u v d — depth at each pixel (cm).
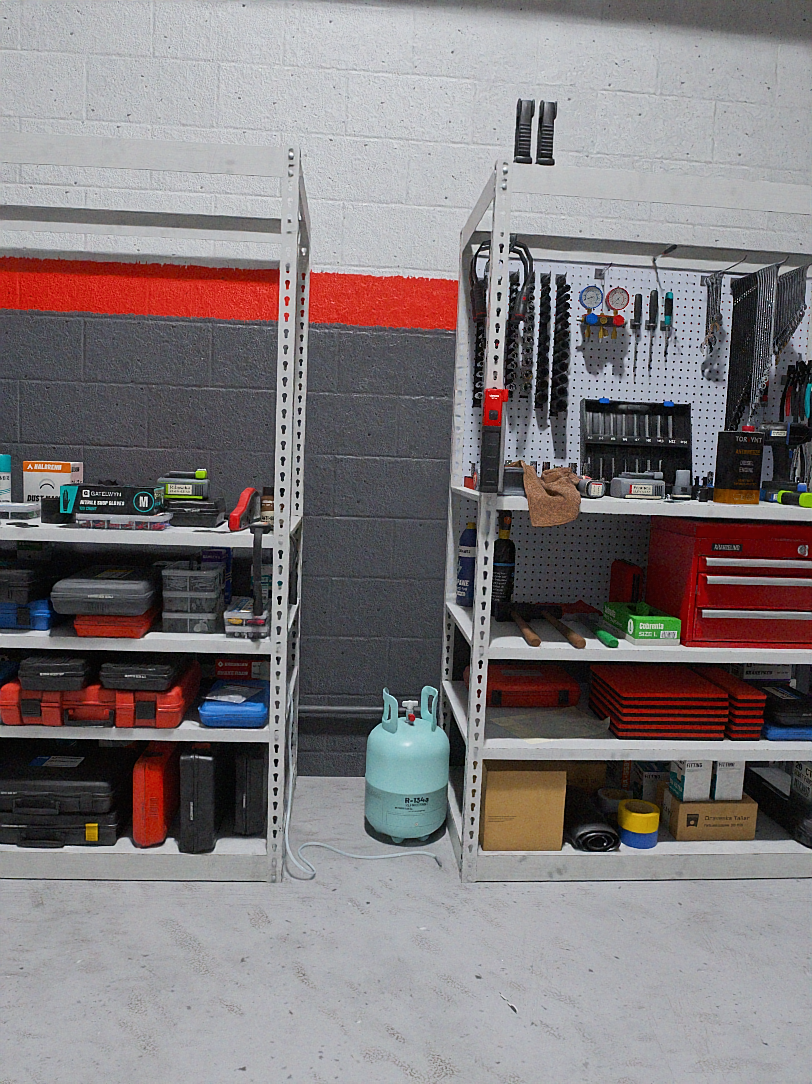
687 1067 143.1
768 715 218.6
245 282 250.2
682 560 210.2
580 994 162.8
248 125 245.1
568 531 259.4
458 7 245.6
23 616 194.4
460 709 231.9
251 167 182.4
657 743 209.4
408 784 219.0
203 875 200.0
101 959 167.5
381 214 250.9
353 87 246.1
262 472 257.0
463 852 204.0
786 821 222.4
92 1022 148.7
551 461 256.5
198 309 250.1
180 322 250.1
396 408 257.9
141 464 254.0
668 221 257.5
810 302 256.9
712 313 248.4
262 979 163.7
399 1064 141.8
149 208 245.7
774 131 256.7
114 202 244.7
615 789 238.8
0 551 253.8
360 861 214.0
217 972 165.3
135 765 199.9
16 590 187.7
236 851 202.1
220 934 178.6
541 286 249.4
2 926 177.1
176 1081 135.5
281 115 245.5
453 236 253.2
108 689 194.2
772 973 171.2
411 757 218.4
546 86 250.1
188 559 258.4
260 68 243.5
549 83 250.1
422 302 254.8
